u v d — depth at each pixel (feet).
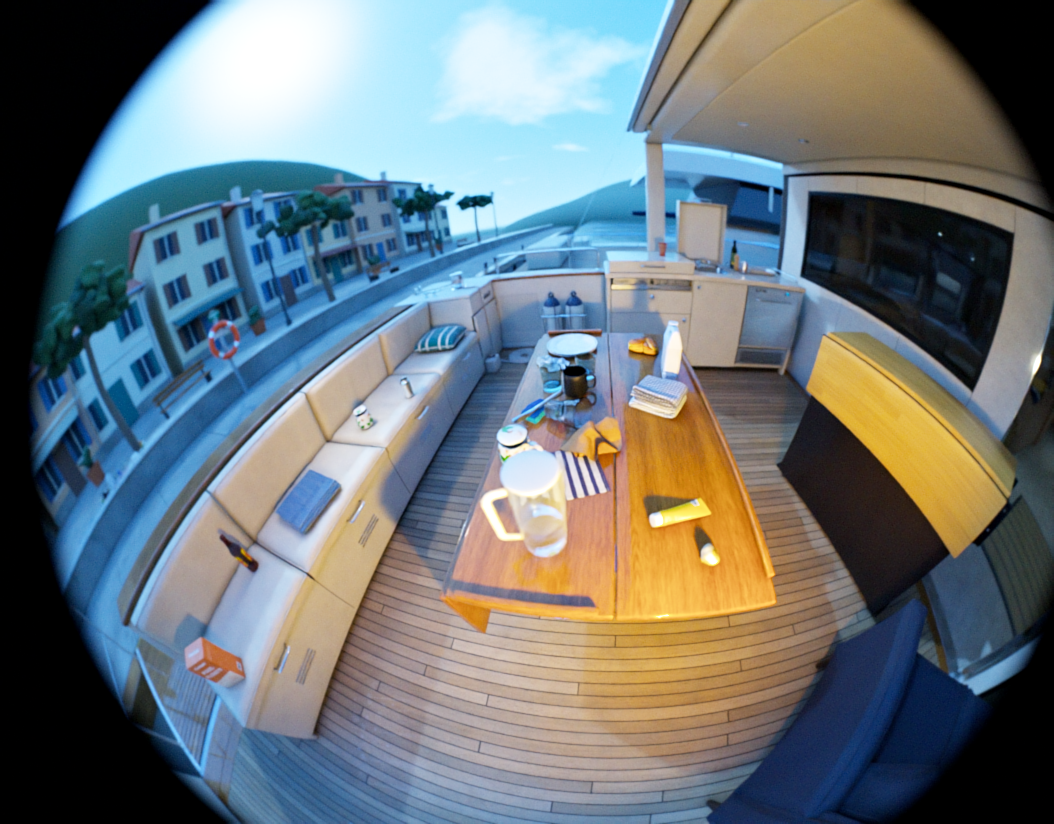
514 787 1.502
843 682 1.192
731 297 7.003
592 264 16.586
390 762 1.515
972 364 3.801
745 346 7.806
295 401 3.837
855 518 2.935
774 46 1.053
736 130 4.242
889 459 2.324
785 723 1.586
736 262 7.518
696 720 2.048
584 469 2.697
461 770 1.637
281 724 1.078
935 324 5.687
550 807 1.264
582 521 2.252
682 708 2.231
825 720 0.942
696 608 1.567
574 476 2.637
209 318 8.037
